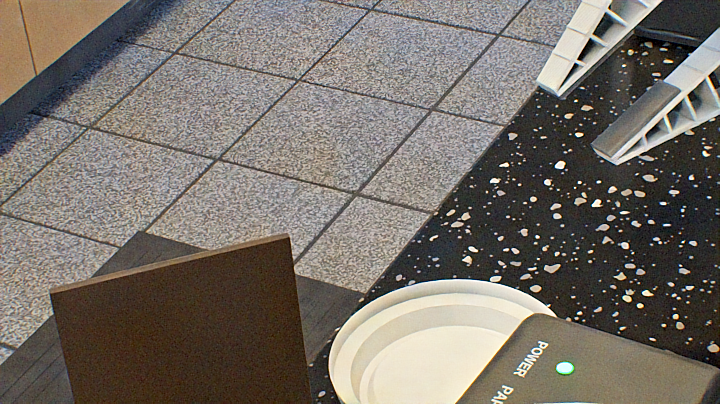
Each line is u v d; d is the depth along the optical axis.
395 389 0.727
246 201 2.208
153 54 2.522
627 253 0.793
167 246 2.142
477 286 0.758
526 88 2.364
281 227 2.158
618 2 0.932
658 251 0.792
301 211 2.181
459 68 2.419
